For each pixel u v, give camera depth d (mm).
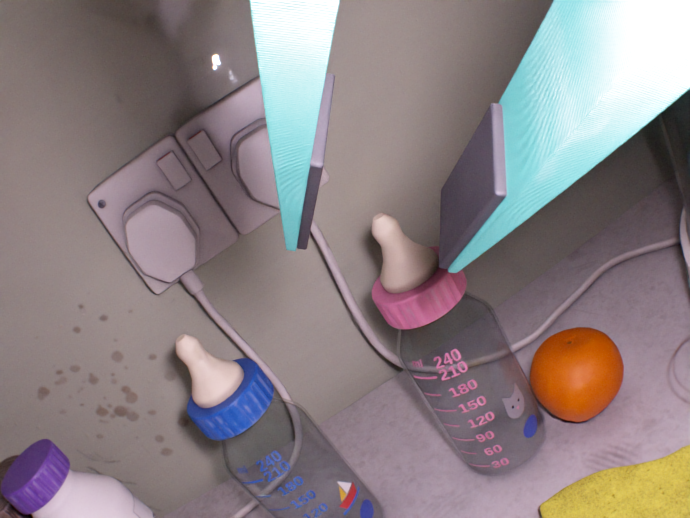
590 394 302
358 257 461
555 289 461
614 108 61
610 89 58
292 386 482
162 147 371
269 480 299
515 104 88
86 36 359
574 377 304
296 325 466
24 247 392
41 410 433
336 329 476
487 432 314
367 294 473
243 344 409
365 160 439
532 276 507
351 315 475
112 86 376
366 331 423
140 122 389
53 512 268
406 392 456
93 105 376
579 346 314
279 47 58
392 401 456
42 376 425
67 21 351
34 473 262
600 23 60
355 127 429
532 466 331
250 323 456
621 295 410
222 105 372
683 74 52
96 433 452
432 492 356
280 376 476
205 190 387
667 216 451
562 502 267
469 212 101
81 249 405
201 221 393
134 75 377
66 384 432
